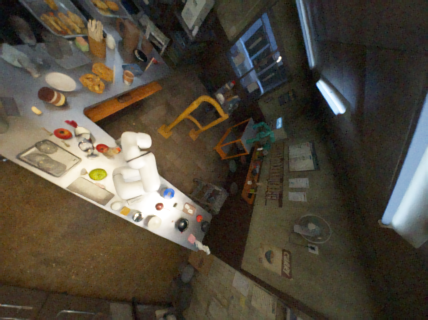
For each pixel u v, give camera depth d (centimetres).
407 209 43.8
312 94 273.6
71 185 59.8
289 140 280.8
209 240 220.1
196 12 172.2
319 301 99.2
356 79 72.0
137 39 92.1
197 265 187.7
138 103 169.7
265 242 161.3
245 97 354.3
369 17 46.7
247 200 219.1
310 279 112.0
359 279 94.3
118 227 142.3
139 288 145.6
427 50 29.2
